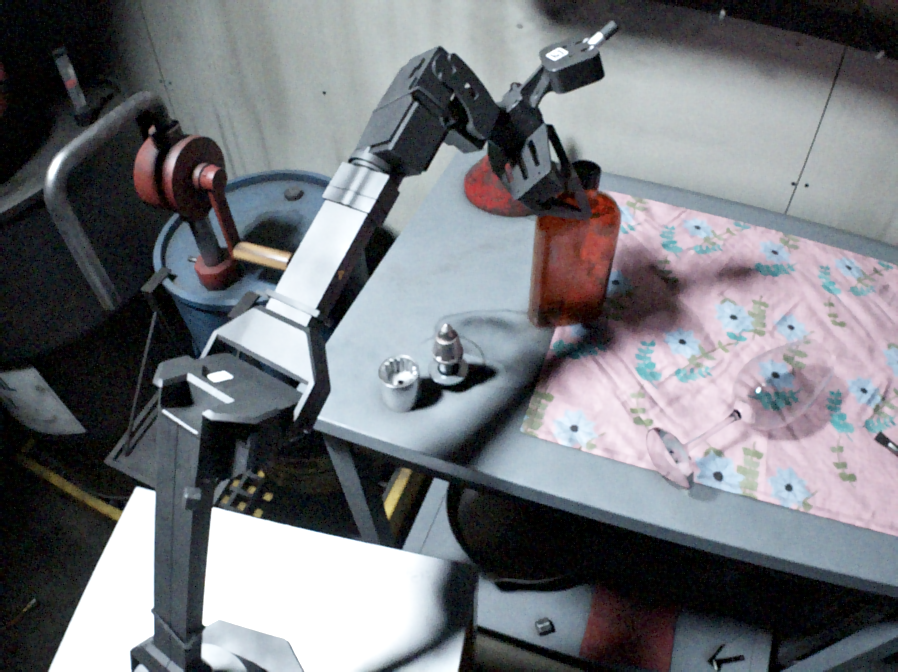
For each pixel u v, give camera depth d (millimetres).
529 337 716
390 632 633
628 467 595
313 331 430
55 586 1375
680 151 873
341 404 660
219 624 630
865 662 683
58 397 1071
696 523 550
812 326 709
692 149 862
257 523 724
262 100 1097
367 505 847
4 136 994
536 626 1122
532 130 518
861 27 615
